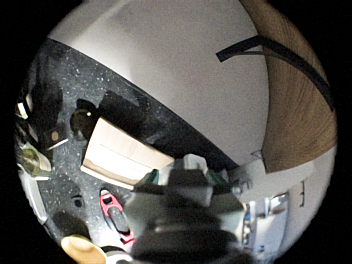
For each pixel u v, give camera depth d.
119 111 0.258
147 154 0.221
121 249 0.127
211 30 0.103
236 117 0.318
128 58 0.148
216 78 0.197
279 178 0.743
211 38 0.118
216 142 0.489
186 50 0.145
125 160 0.223
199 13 0.074
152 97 0.239
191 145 0.470
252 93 0.220
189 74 0.192
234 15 0.060
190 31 0.110
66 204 0.097
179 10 0.071
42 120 0.097
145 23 0.090
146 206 0.057
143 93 0.218
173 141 0.428
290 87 0.087
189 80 0.206
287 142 0.173
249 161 1.074
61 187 0.109
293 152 0.139
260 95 0.221
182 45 0.136
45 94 0.100
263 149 0.574
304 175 0.407
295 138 0.122
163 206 0.059
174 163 0.510
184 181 0.063
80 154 0.198
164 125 0.327
